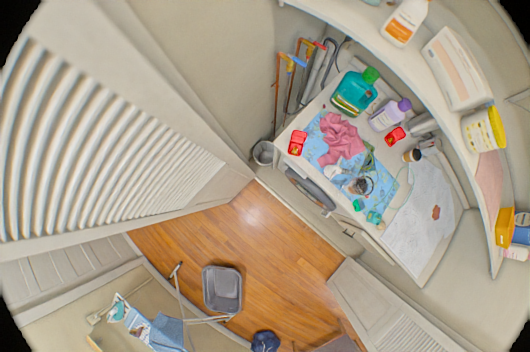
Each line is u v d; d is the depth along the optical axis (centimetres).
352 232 113.0
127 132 18.2
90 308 54.6
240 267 156.4
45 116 5.2
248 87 62.5
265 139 153.9
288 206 159.0
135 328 67.0
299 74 93.9
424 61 25.7
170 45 23.2
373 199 70.7
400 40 23.2
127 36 13.4
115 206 25.7
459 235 64.0
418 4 11.8
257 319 153.1
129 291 96.7
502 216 20.7
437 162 71.7
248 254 157.1
